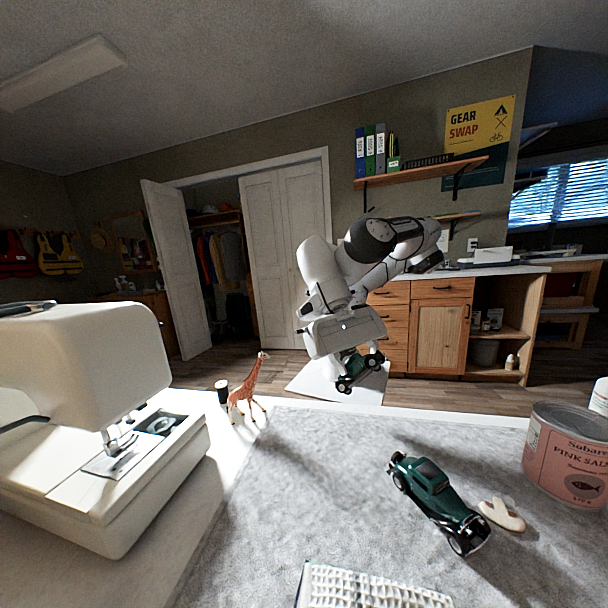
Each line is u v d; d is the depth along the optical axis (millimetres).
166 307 2760
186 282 2623
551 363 1922
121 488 266
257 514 297
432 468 287
